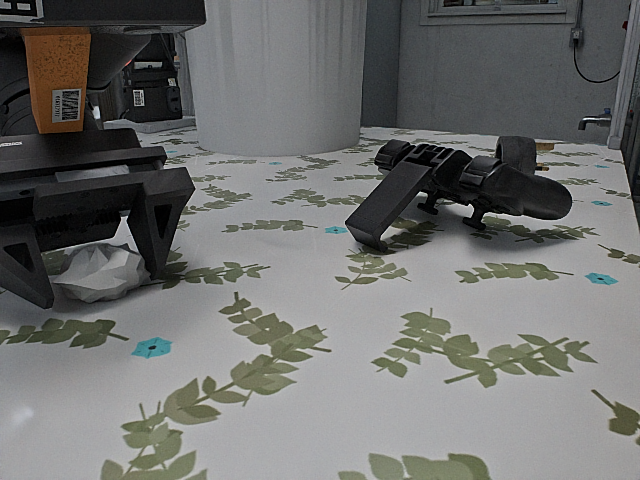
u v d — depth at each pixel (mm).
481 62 3304
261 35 615
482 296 279
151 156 287
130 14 207
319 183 531
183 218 419
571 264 320
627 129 2611
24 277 242
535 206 337
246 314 261
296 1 603
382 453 168
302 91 650
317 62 644
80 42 226
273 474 160
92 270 265
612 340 232
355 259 331
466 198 377
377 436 176
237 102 656
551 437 173
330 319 256
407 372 212
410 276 305
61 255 342
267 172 584
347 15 650
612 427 176
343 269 316
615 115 729
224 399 196
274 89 642
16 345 232
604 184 523
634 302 268
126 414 187
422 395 197
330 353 226
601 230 383
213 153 705
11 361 219
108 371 213
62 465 162
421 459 165
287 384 205
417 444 172
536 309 263
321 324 251
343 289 289
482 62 3301
